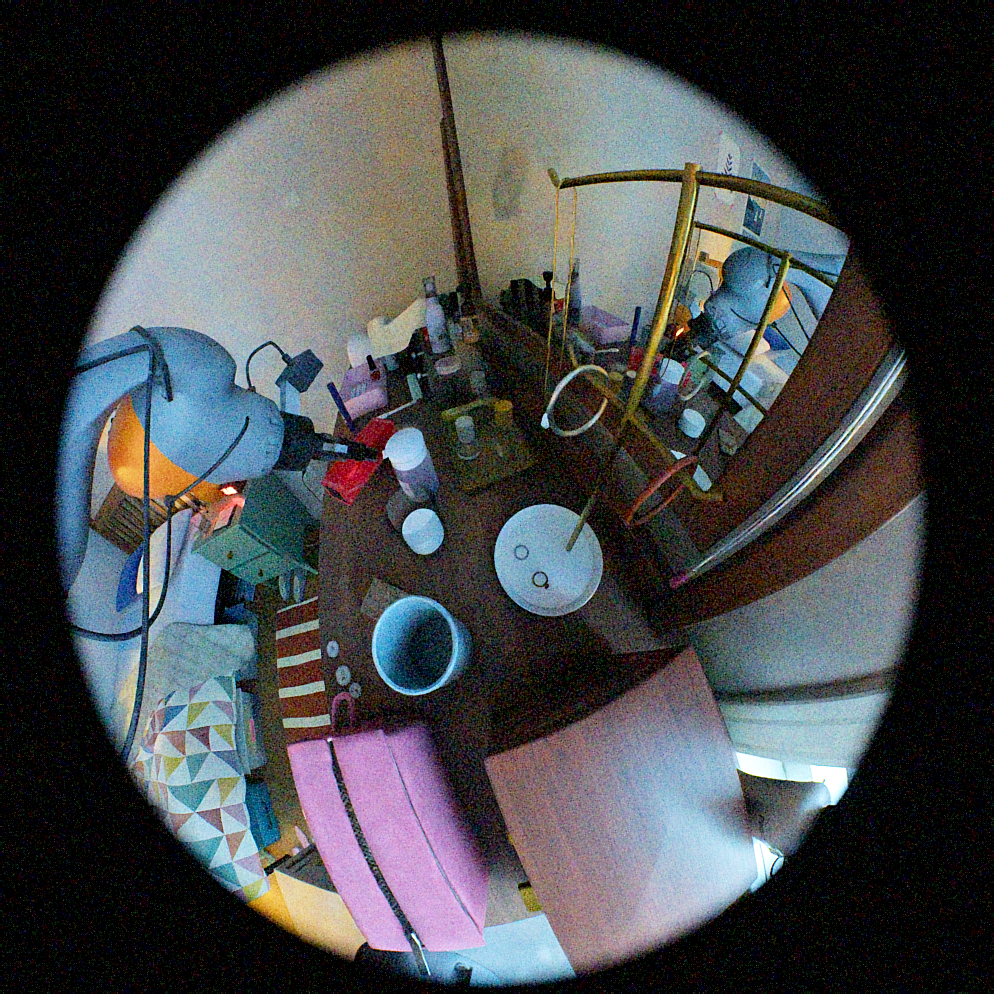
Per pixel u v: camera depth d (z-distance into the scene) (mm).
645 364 100
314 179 261
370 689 218
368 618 264
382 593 275
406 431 297
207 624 609
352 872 52
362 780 102
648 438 118
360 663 234
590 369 149
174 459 94
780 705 96
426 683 189
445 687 221
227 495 716
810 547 61
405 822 87
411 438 289
